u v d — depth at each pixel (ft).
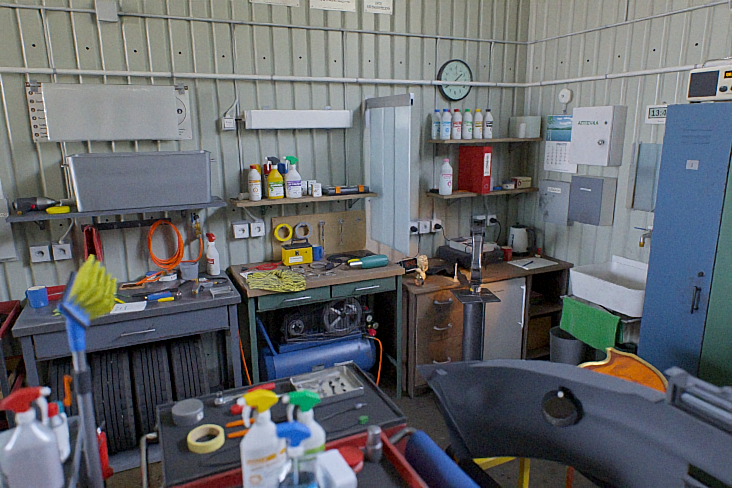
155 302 8.259
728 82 6.995
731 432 3.710
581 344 10.867
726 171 6.949
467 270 11.146
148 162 8.226
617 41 9.991
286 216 10.423
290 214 10.509
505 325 11.301
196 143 9.467
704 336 7.461
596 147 10.196
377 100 10.230
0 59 7.971
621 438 4.707
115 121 8.525
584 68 10.770
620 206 10.316
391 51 10.783
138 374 8.216
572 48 11.001
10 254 8.397
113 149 8.906
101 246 8.975
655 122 9.342
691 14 8.687
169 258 9.689
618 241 10.445
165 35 8.897
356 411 5.123
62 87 8.141
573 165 11.247
